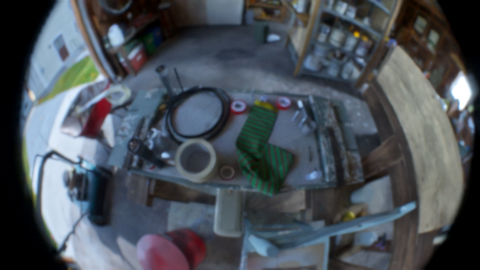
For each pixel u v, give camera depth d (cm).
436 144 11.8
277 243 16.3
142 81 155.1
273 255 11.8
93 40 79.8
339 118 48.7
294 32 142.6
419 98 18.4
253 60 178.3
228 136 42.8
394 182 27.5
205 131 42.1
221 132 43.3
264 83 154.6
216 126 43.7
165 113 46.2
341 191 72.1
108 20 97.7
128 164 33.3
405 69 22.3
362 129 129.4
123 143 38.8
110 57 124.1
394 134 31.0
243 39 213.2
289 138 43.2
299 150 41.2
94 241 46.1
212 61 174.7
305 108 46.9
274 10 261.0
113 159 35.2
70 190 42.7
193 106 48.1
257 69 167.8
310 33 112.9
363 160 46.8
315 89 155.7
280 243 15.9
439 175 8.7
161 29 195.5
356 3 109.5
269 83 155.1
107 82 74.9
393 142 31.2
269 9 264.6
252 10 239.2
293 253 41.2
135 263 51.6
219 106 48.5
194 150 38.7
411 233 11.0
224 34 224.1
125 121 43.6
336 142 40.7
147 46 175.1
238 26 249.1
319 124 44.3
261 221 85.3
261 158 37.8
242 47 197.1
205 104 48.8
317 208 33.9
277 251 12.2
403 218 18.0
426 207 9.9
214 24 256.9
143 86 149.8
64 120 55.6
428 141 15.0
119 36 105.0
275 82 156.6
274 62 178.6
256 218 86.4
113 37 99.9
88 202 55.7
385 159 34.2
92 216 53.7
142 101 49.0
